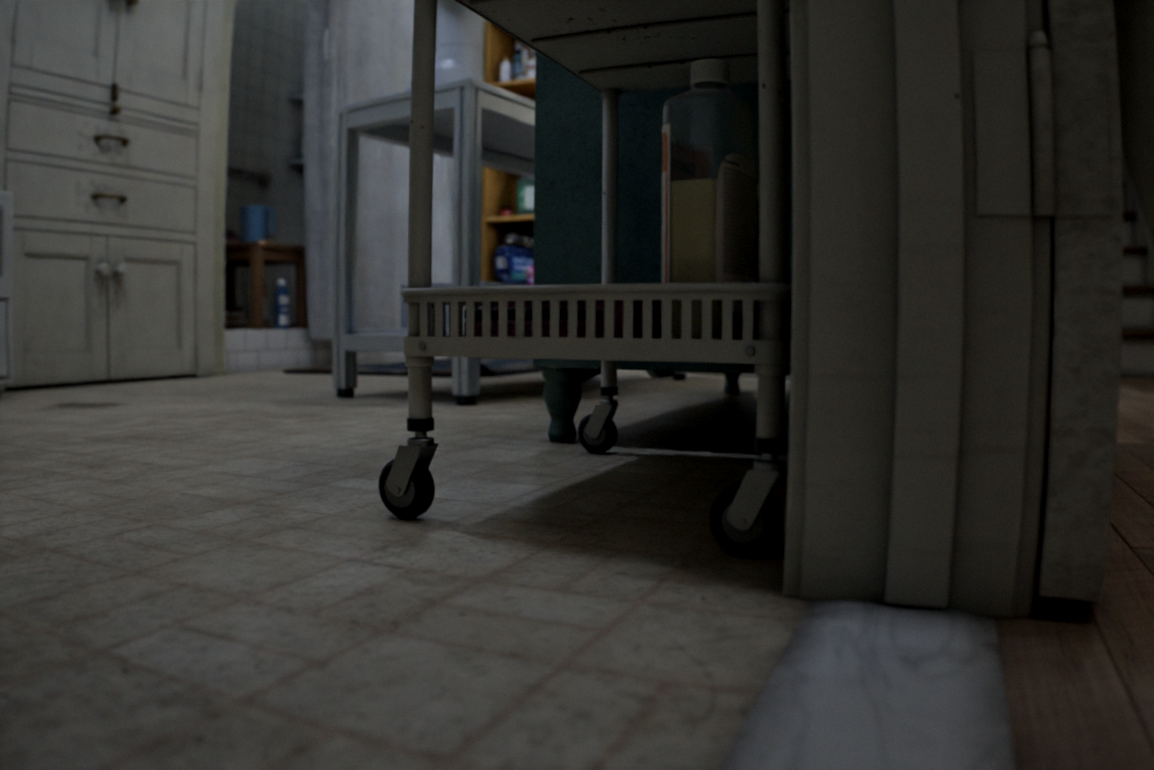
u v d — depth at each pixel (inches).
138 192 92.01
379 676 14.40
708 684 14.30
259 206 123.74
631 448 43.30
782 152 21.38
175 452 39.82
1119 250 15.52
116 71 87.06
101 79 85.29
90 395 73.98
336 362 72.75
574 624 17.37
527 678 14.54
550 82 43.12
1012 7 16.00
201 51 98.61
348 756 11.46
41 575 18.92
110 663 14.06
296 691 13.57
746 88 39.30
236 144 151.53
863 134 17.49
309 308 125.40
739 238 23.44
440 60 71.65
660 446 44.09
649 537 24.83
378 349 70.16
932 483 17.13
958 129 16.33
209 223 102.89
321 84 123.02
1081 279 16.00
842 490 18.30
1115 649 14.93
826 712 12.67
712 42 32.41
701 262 22.94
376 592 19.19
